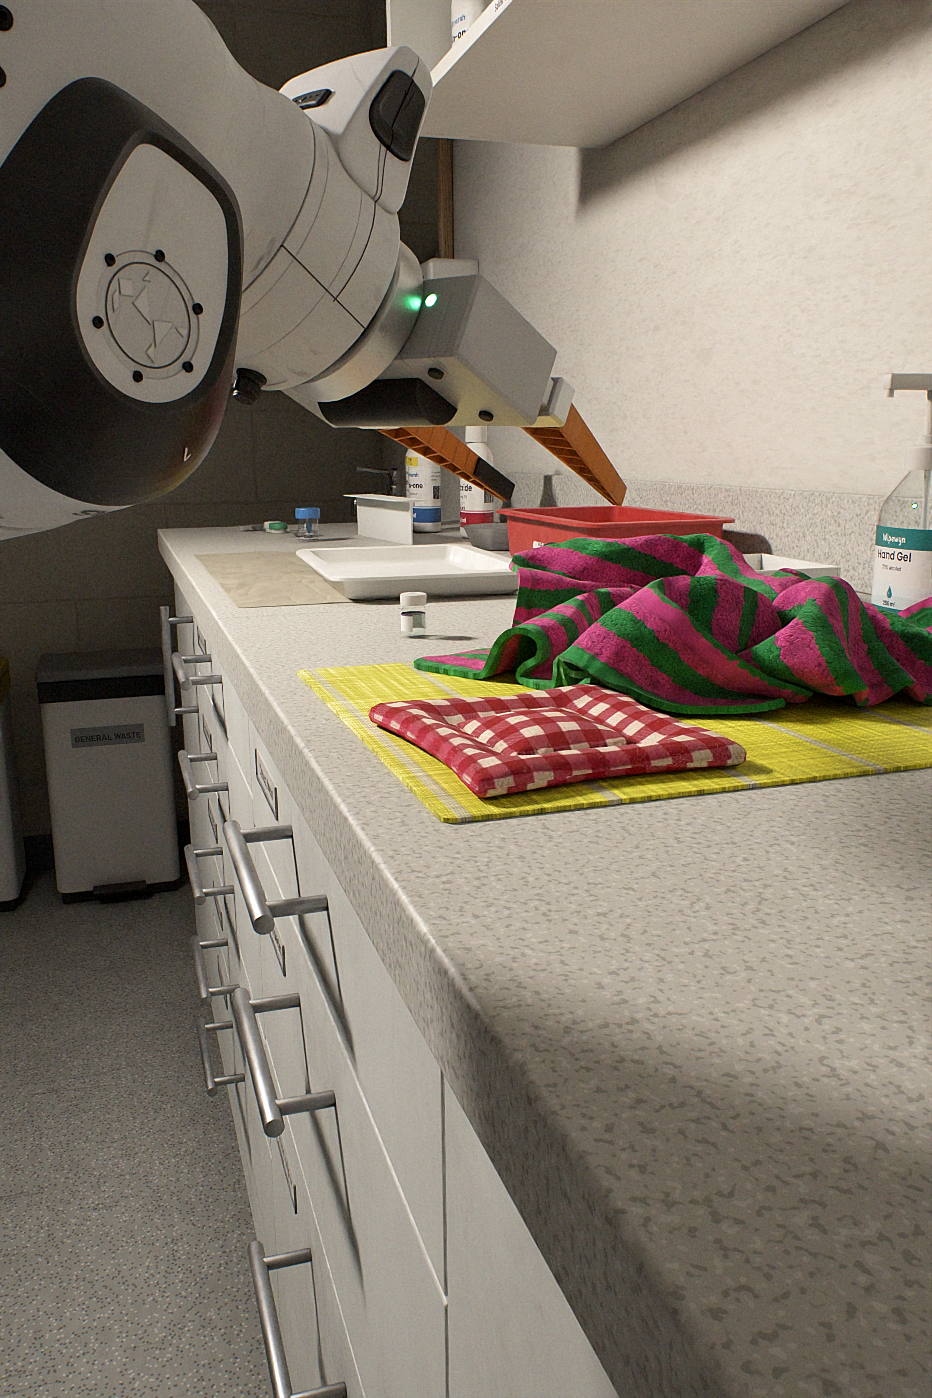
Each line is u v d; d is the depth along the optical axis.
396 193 0.408
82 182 0.289
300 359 0.405
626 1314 0.210
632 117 1.405
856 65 1.042
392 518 1.664
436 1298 0.455
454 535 1.779
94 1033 2.073
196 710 1.604
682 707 0.584
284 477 2.865
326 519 2.918
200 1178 1.660
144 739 2.626
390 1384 0.566
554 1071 0.263
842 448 1.103
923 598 0.802
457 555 1.311
